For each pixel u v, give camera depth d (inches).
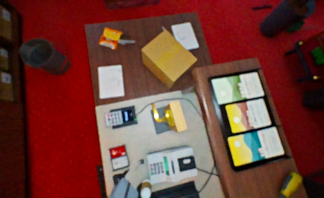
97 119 29.00
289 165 18.06
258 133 18.15
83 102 58.31
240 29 72.82
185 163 24.94
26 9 64.10
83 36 64.07
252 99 19.41
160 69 25.92
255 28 73.83
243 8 75.71
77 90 59.05
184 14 36.04
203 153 29.61
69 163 53.40
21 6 64.16
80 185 52.30
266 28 69.99
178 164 25.85
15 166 45.34
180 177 25.18
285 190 16.50
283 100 67.02
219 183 28.72
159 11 70.44
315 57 59.49
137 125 29.50
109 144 28.26
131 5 68.37
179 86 32.07
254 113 18.78
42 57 56.53
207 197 27.99
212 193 28.23
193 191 25.54
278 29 66.63
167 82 28.57
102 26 33.25
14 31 57.22
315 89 63.63
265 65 69.93
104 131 28.66
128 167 27.75
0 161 41.33
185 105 31.31
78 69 60.85
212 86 18.97
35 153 53.01
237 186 16.96
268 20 67.72
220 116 18.50
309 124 65.80
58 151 53.86
